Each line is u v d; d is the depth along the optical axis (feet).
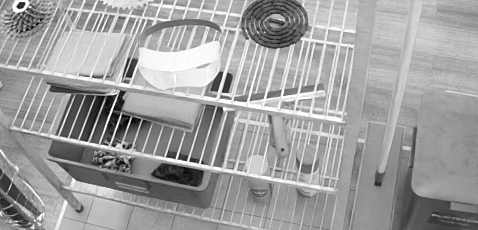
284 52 7.606
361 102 3.292
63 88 5.080
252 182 5.465
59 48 5.187
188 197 5.675
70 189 6.178
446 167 4.938
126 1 4.161
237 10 8.002
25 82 7.790
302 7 3.964
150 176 6.138
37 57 7.971
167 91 3.793
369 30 2.733
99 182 5.992
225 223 5.848
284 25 3.909
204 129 6.339
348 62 7.446
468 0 7.745
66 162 5.577
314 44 5.153
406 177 6.630
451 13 7.666
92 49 5.153
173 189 5.550
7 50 8.092
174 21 3.971
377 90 7.216
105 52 5.120
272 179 4.602
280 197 6.671
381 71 7.339
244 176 4.664
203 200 5.673
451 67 7.271
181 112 4.801
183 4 8.144
